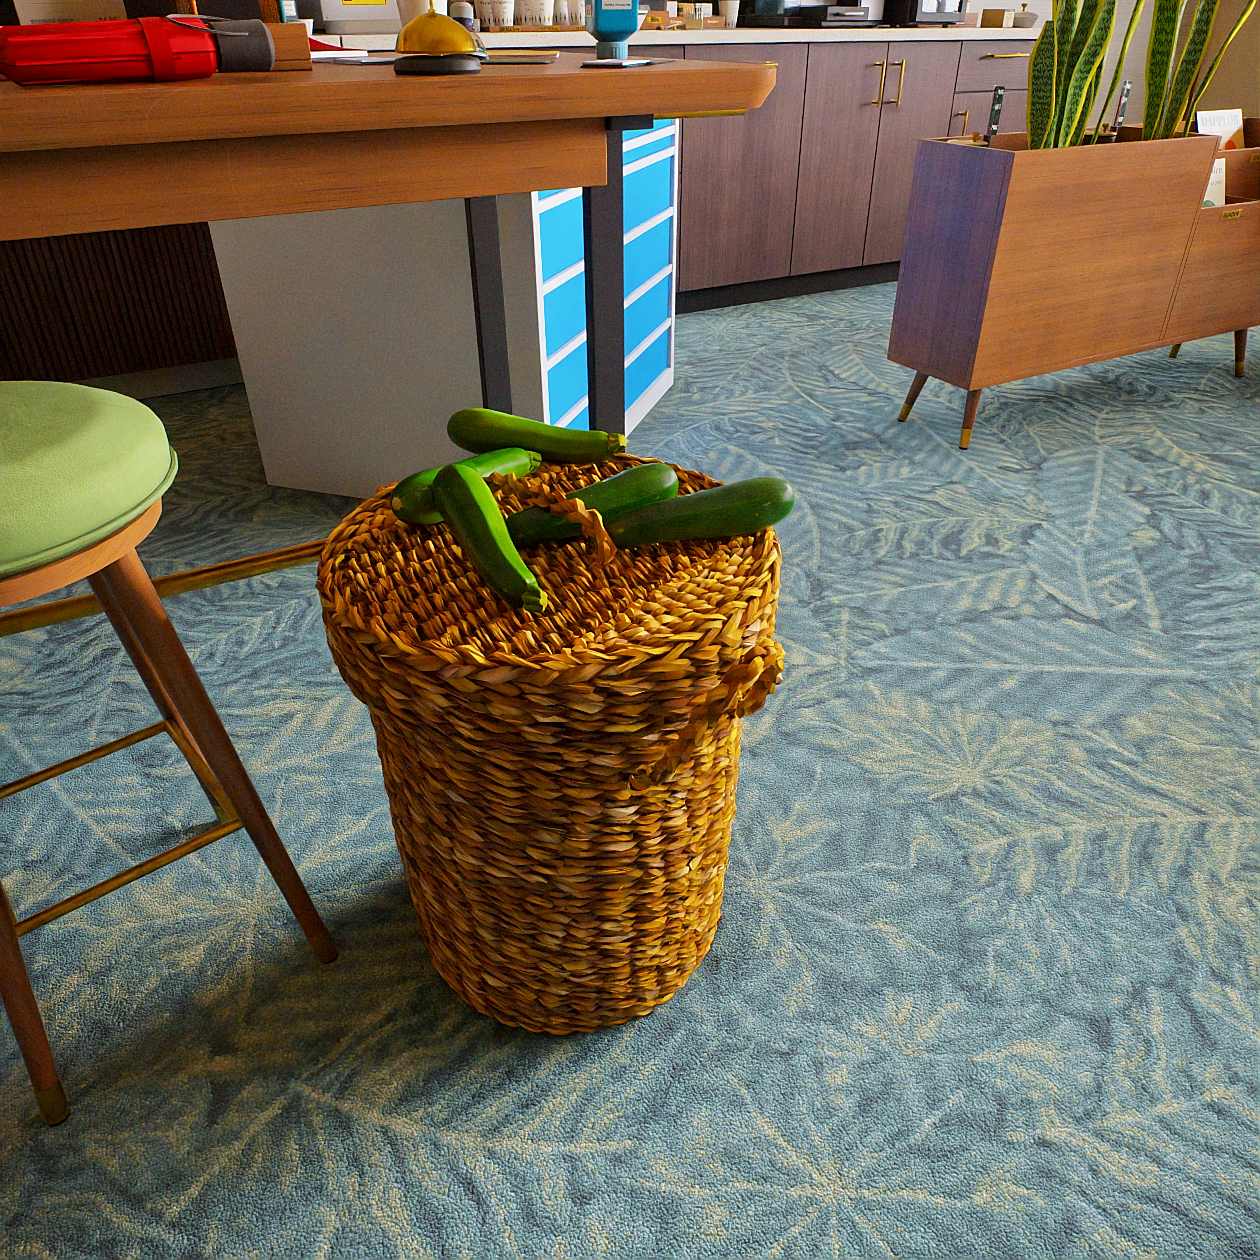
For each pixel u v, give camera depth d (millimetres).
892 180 3649
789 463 2379
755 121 3251
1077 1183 913
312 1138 954
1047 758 1437
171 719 1163
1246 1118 966
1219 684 1593
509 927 939
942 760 1434
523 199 1735
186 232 2582
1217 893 1215
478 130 1046
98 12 1003
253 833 1012
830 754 1447
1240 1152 937
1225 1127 958
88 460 759
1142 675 1616
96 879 1241
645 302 2529
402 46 938
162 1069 1016
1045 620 1763
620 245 1256
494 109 947
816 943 1153
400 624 795
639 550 892
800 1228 881
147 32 847
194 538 2051
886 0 3457
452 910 966
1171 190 2335
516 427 1034
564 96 968
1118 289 2416
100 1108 979
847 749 1457
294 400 2130
